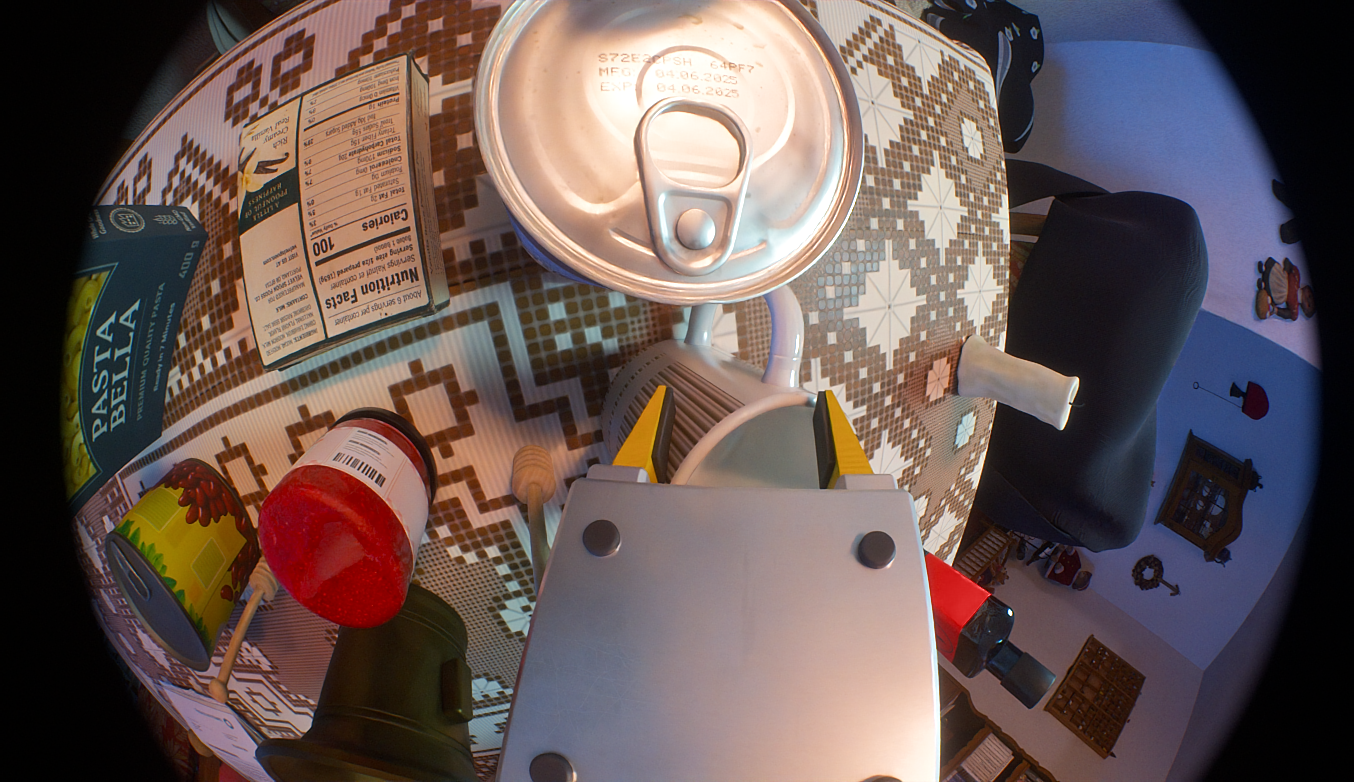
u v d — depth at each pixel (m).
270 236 0.076
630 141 0.063
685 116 0.065
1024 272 0.405
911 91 0.200
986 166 0.253
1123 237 0.253
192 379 0.086
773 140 0.073
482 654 0.213
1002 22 0.283
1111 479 0.358
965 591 0.301
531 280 0.161
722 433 0.110
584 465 0.200
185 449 0.088
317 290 0.096
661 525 0.062
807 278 0.215
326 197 0.084
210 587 0.070
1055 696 1.146
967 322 0.296
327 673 0.104
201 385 0.091
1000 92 0.354
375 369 0.142
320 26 0.060
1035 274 0.390
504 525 0.193
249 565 0.111
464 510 0.180
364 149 0.085
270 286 0.083
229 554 0.093
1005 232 0.281
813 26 0.063
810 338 0.229
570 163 0.060
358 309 0.106
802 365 0.234
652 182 0.066
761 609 0.051
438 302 0.127
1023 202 0.391
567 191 0.062
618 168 0.064
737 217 0.074
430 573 0.182
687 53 0.060
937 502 0.371
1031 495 0.486
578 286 0.171
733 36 0.061
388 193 0.097
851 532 0.058
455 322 0.153
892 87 0.192
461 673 0.145
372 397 0.145
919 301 0.260
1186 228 0.161
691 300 0.077
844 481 0.087
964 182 0.245
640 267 0.072
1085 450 0.372
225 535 0.094
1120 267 0.270
